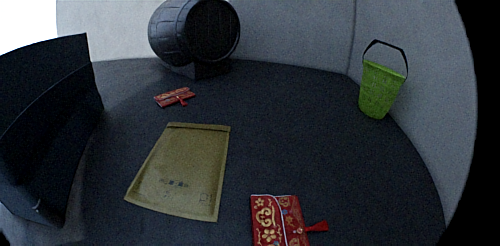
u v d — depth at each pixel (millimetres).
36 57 185
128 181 341
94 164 370
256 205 283
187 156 427
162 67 1374
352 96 816
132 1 1582
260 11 1300
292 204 282
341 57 1233
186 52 884
